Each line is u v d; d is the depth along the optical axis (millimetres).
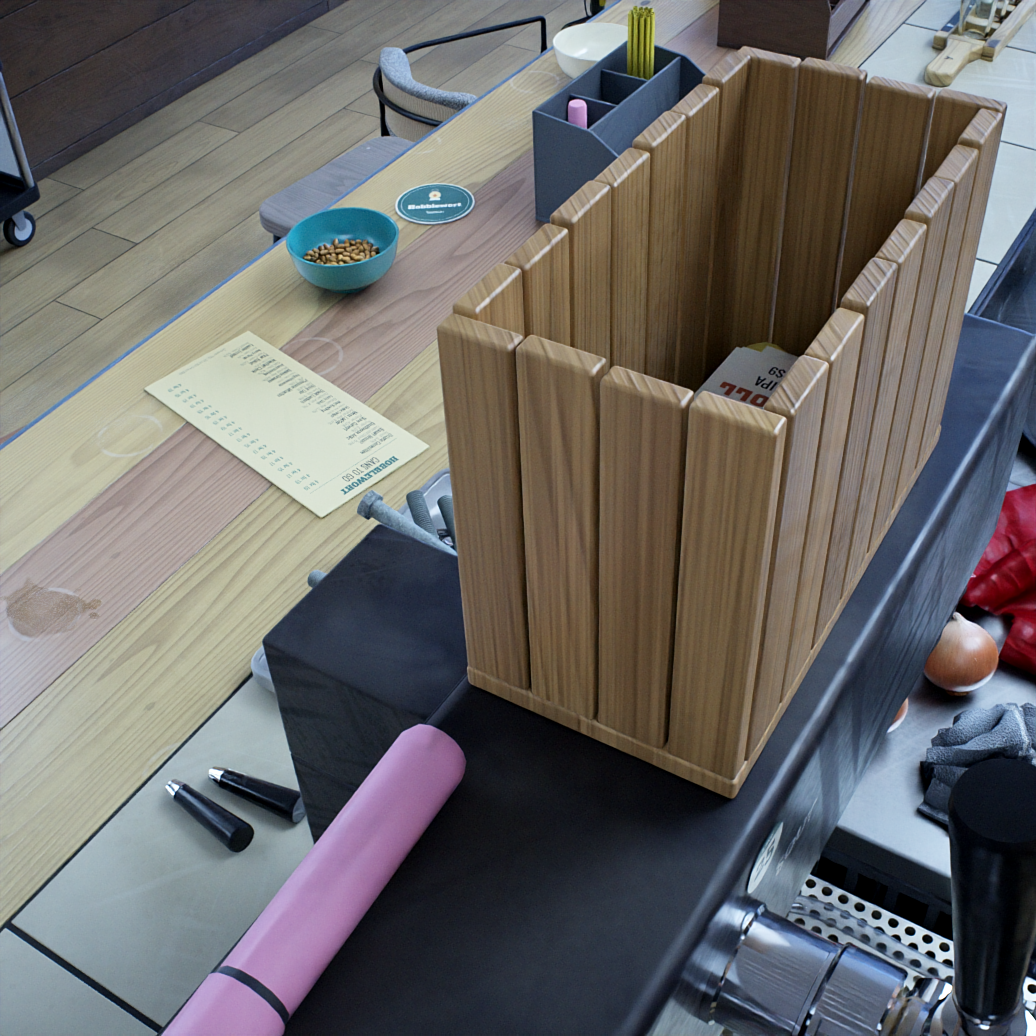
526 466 318
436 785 346
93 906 985
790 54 1977
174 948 958
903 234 328
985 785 279
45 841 1027
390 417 1391
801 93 401
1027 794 275
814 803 408
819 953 359
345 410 1398
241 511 1295
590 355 293
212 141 4078
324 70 4416
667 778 364
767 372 441
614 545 319
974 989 308
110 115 4078
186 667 1153
